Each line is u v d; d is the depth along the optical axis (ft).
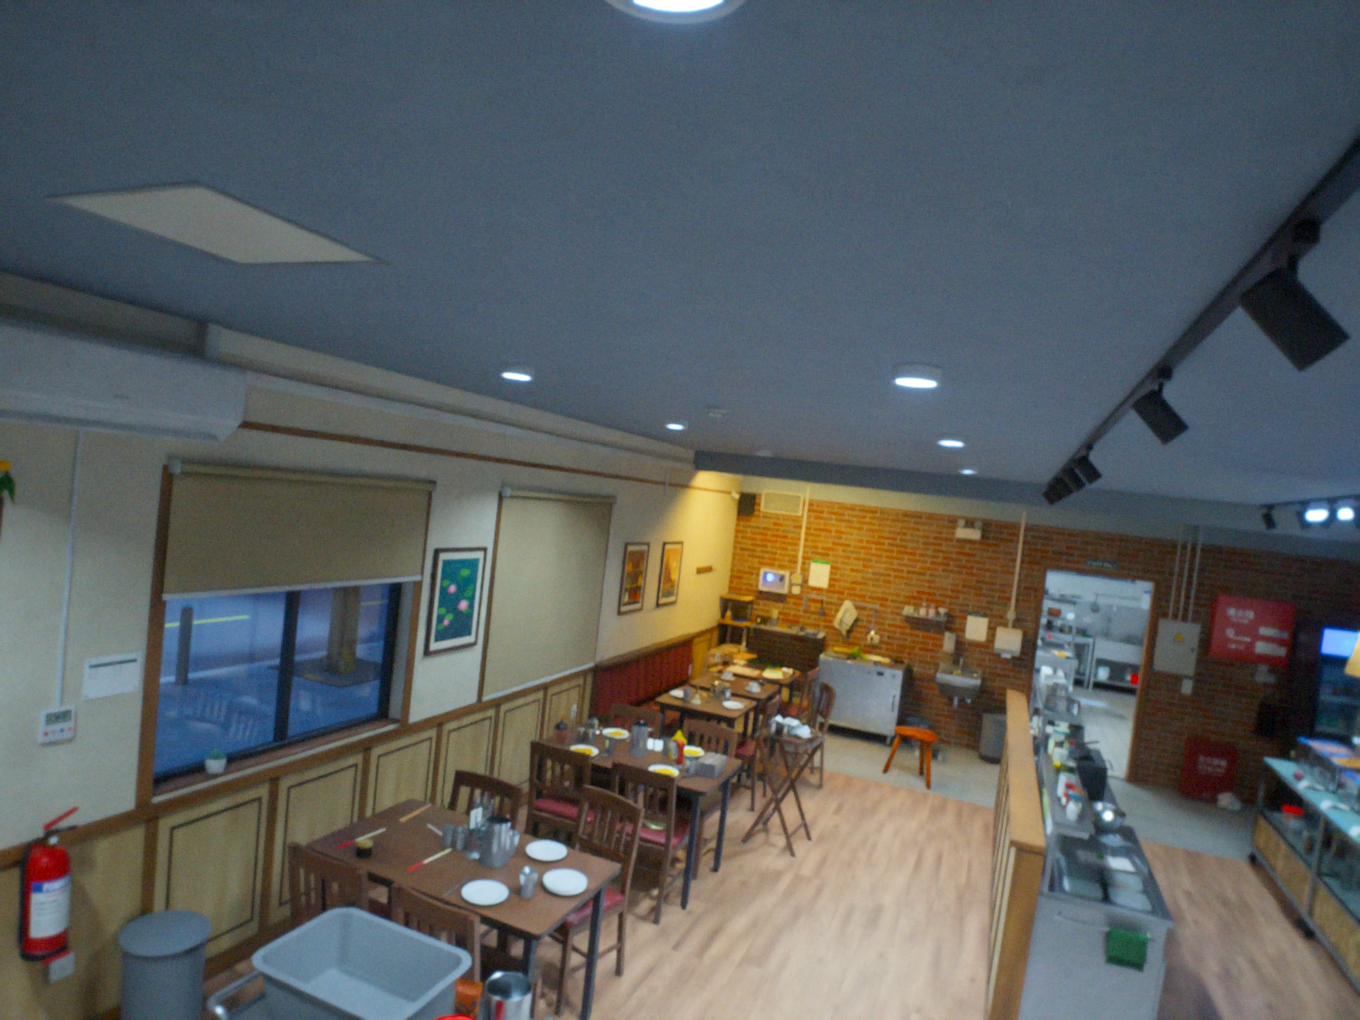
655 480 24.629
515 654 18.379
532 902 10.411
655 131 3.383
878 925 15.612
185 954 9.832
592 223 4.700
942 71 2.652
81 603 9.369
